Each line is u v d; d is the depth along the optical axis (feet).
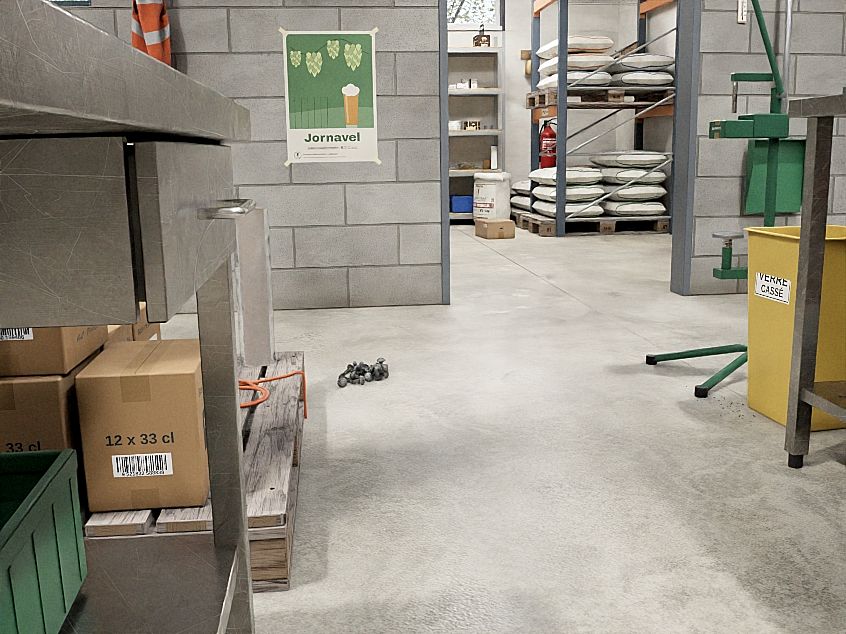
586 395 8.344
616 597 4.563
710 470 6.343
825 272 6.806
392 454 6.801
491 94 28.114
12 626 2.342
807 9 13.163
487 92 26.766
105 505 4.626
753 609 4.406
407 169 12.906
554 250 20.349
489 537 5.310
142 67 1.393
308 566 4.967
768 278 7.331
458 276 16.370
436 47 12.603
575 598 4.562
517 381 8.891
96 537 4.491
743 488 5.992
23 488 3.033
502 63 26.635
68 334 4.528
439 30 12.543
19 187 1.698
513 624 4.320
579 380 8.890
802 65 13.330
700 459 6.572
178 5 12.052
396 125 12.757
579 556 5.037
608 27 28.197
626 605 4.479
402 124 12.765
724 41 13.105
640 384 8.700
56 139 1.688
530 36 27.949
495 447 6.925
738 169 13.538
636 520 5.512
